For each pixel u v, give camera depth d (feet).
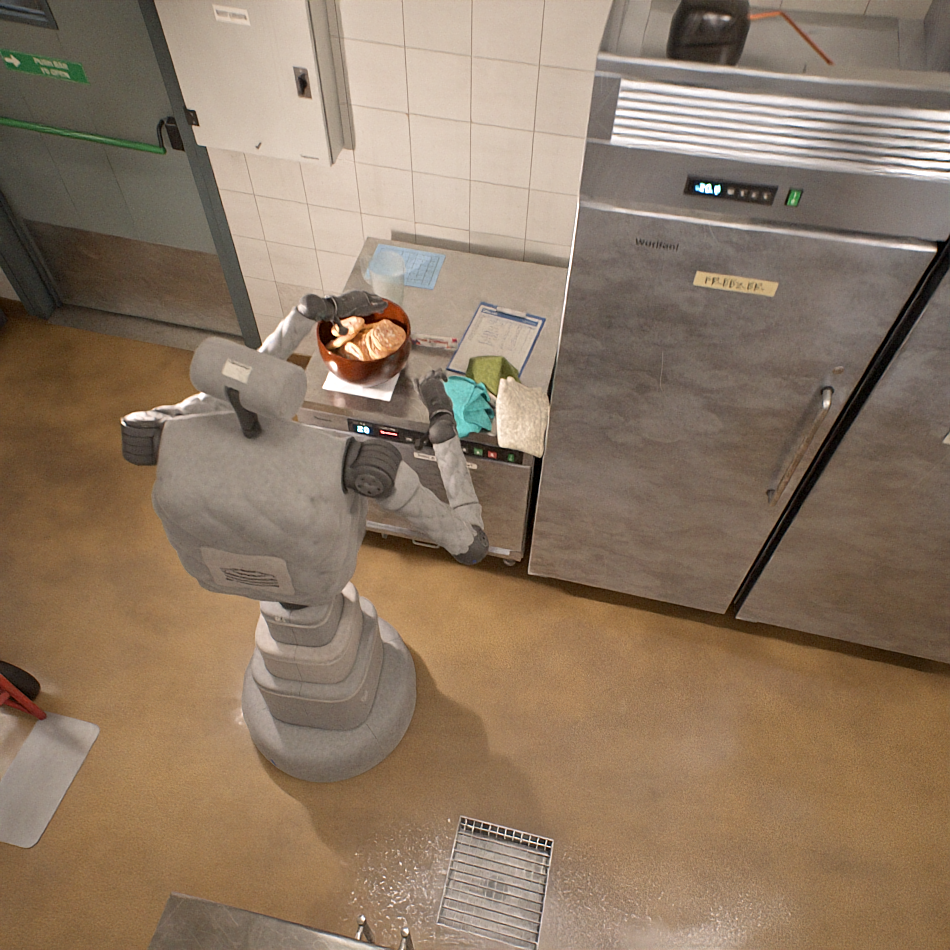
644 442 7.527
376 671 8.759
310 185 9.741
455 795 8.878
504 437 7.812
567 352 6.852
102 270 12.281
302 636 7.496
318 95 8.303
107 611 10.103
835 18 6.952
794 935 8.202
